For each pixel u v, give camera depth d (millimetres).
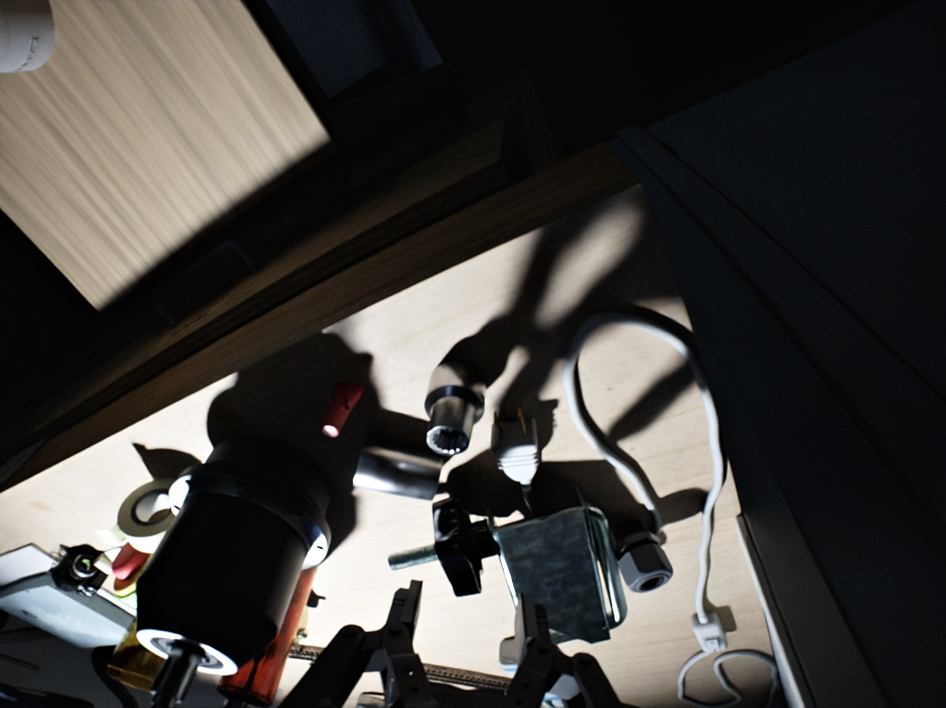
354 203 437
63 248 427
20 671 939
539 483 297
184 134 350
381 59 841
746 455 327
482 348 240
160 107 338
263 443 290
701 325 467
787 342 390
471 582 270
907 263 380
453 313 229
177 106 337
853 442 294
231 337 348
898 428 271
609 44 979
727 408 367
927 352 312
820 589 238
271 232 1227
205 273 1325
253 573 234
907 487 255
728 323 448
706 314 475
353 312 238
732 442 342
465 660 498
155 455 331
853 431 300
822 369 339
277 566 249
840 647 213
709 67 970
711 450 260
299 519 273
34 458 452
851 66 759
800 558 255
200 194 381
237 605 220
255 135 347
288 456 291
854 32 882
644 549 284
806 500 285
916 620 210
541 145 332
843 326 354
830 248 448
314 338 248
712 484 280
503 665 427
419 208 294
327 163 1219
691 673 475
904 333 333
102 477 362
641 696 532
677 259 578
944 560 221
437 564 371
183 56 314
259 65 315
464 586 270
